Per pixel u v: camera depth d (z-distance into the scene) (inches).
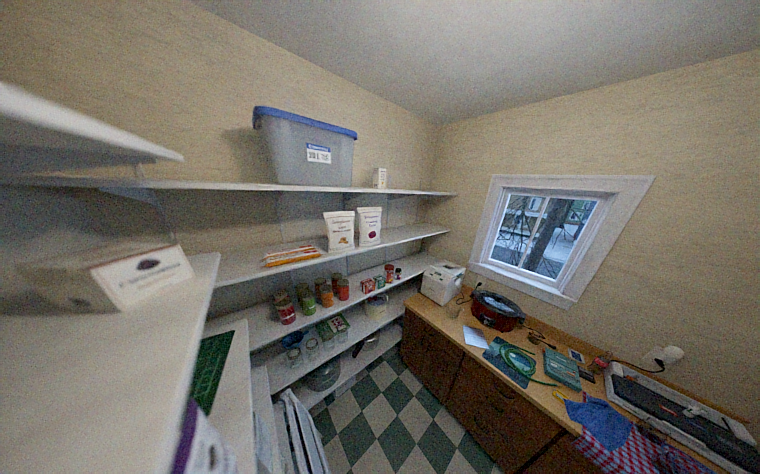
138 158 13.09
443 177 60.79
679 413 27.27
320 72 31.90
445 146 57.55
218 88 24.52
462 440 49.73
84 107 18.58
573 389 32.97
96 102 18.94
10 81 15.82
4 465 4.97
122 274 10.81
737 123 22.99
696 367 29.62
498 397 38.46
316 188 26.73
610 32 20.88
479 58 26.98
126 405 6.55
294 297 41.20
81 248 18.90
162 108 21.97
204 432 10.28
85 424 5.95
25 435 5.57
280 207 35.20
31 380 7.05
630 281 33.50
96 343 8.82
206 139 25.43
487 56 26.44
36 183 12.55
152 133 22.10
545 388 33.22
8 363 7.58
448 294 55.18
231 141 27.27
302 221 39.13
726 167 24.20
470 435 50.88
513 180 44.64
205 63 23.01
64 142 8.05
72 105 18.11
